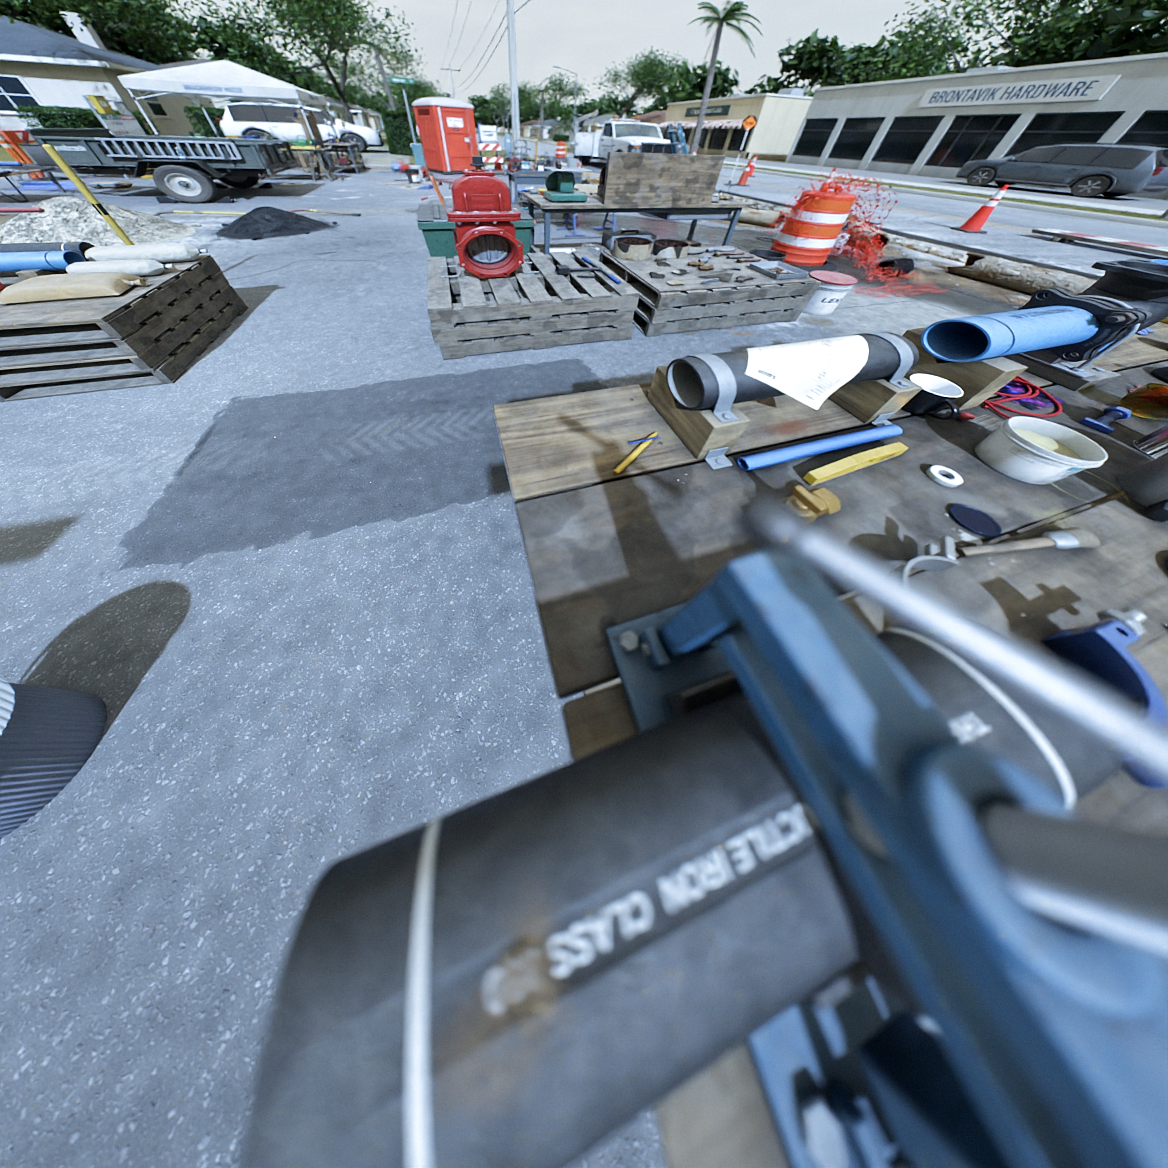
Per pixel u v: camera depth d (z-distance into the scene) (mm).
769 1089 220
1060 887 114
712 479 636
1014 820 129
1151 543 563
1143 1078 106
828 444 690
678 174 2812
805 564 232
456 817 237
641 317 2502
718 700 301
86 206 3740
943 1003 153
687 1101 224
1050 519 1069
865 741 164
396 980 174
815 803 205
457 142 10335
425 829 233
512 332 2129
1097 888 107
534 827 221
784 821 218
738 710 266
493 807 238
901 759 160
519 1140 151
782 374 639
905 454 707
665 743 261
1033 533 570
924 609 106
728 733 261
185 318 2033
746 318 2622
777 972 185
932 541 552
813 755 213
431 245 2709
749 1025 178
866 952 189
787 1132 210
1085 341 847
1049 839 118
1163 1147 99
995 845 131
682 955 182
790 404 829
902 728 168
